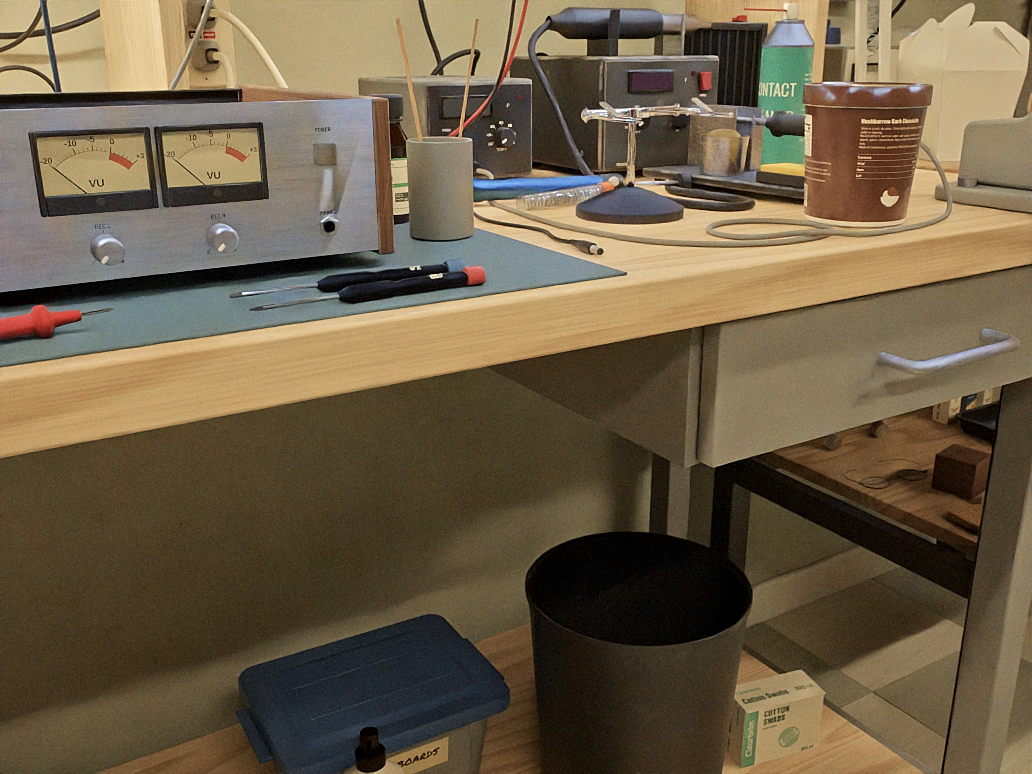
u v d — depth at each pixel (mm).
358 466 1359
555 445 1533
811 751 1261
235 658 1337
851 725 1309
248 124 575
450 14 1256
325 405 1308
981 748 1149
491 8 1283
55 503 1158
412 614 1474
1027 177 894
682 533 1605
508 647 1479
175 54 833
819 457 1591
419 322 549
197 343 494
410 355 551
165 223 570
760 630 1884
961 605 1967
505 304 576
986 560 1101
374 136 623
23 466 1128
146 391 480
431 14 1242
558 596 1195
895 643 1842
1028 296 877
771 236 742
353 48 1202
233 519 1282
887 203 790
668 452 745
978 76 1205
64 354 470
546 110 1129
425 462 1415
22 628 1176
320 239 622
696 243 724
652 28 1092
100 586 1213
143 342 488
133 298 572
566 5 1340
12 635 1172
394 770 1034
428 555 1461
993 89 1215
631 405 775
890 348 793
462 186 729
